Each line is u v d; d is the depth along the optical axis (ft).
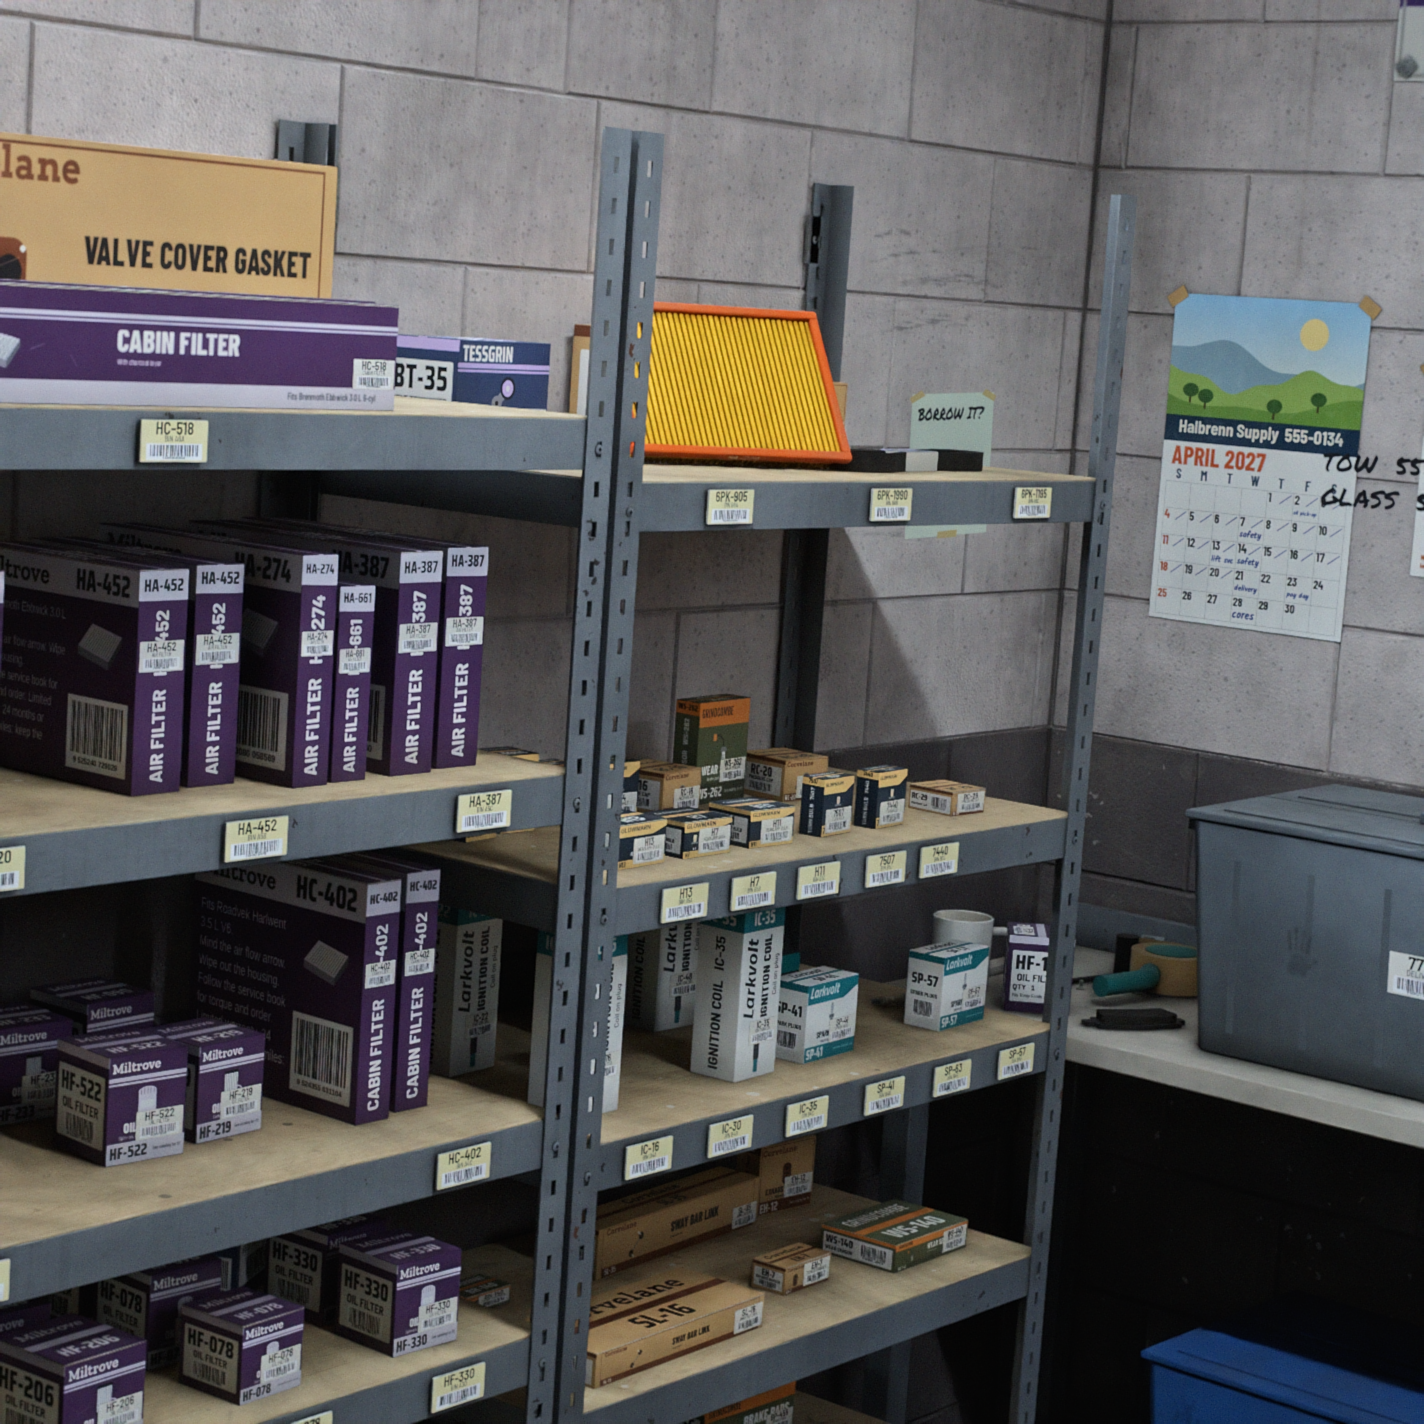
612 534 9.572
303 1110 9.611
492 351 10.358
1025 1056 11.818
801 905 12.864
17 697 8.921
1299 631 13.524
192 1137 9.164
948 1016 11.850
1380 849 11.683
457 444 8.993
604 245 9.351
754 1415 12.271
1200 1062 12.151
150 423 8.069
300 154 10.298
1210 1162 13.988
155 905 10.299
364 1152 9.195
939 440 13.399
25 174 8.732
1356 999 11.851
